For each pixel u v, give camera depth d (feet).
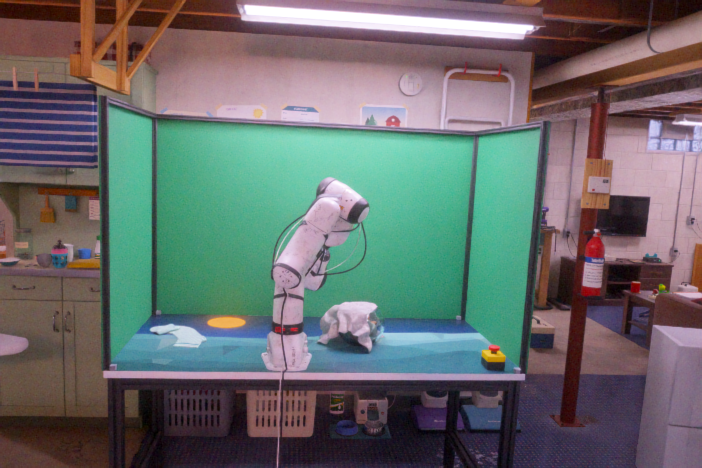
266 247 8.783
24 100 8.242
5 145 8.300
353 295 9.030
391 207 8.900
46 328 9.832
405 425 11.021
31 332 9.820
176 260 8.667
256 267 8.809
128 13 6.589
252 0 7.192
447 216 9.013
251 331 8.081
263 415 10.432
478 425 10.818
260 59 10.679
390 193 8.868
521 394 12.792
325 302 8.998
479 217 8.694
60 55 10.374
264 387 6.607
